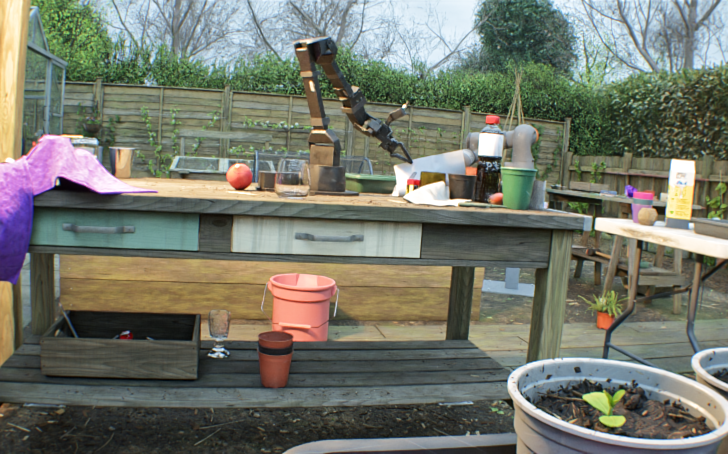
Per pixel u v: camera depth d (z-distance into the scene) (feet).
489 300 13.659
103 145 27.595
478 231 5.114
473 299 11.709
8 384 4.825
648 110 32.469
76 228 4.235
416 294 11.416
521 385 0.760
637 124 33.711
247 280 10.635
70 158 4.228
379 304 11.268
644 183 26.721
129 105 27.653
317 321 9.430
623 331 11.531
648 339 11.000
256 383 5.527
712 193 22.511
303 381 5.679
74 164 4.239
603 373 0.817
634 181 27.465
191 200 4.432
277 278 9.905
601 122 35.880
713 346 10.644
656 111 32.047
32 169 4.173
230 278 10.559
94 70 29.490
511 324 11.700
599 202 16.586
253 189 5.757
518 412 0.682
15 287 6.212
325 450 0.795
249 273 10.628
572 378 0.817
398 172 6.277
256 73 31.103
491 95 35.017
